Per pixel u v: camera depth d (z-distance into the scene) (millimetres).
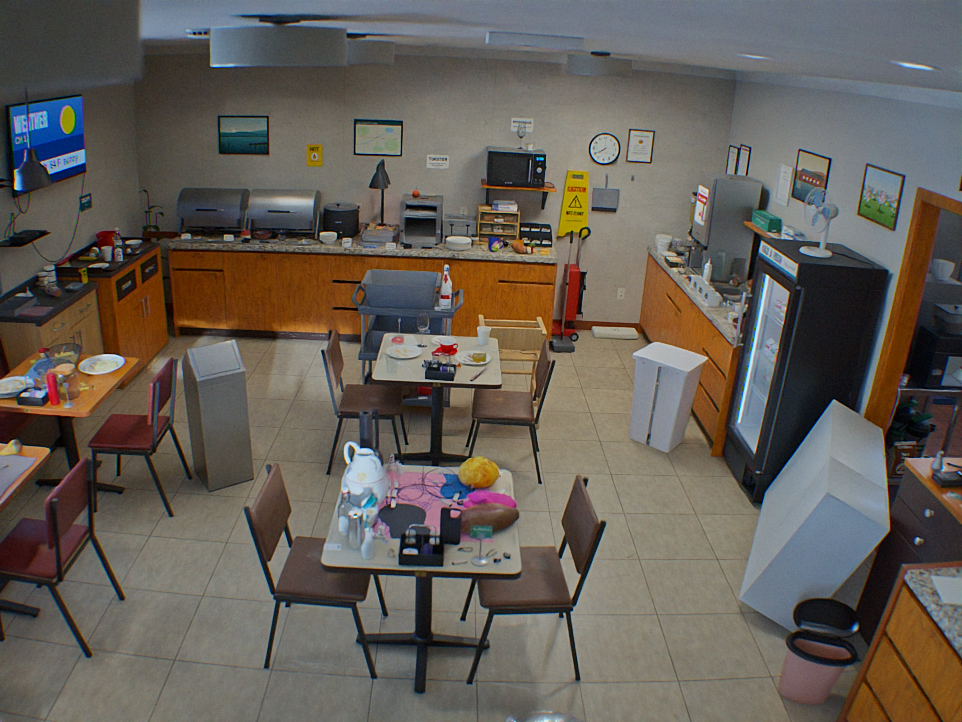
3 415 4109
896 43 1381
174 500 4247
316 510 4282
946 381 4296
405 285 5053
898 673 2491
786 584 3402
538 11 1716
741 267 6367
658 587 3797
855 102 4416
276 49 2151
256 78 6462
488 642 3325
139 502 4190
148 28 2818
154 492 4304
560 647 3358
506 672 3193
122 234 6510
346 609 3513
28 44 658
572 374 6390
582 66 4897
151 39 4351
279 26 2126
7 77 652
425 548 2715
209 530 4008
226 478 4411
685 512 4477
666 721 2948
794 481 3916
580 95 6604
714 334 5218
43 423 4396
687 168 6873
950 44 1190
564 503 4516
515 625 3486
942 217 4391
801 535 3294
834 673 2928
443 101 6599
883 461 3685
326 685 3043
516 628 3467
